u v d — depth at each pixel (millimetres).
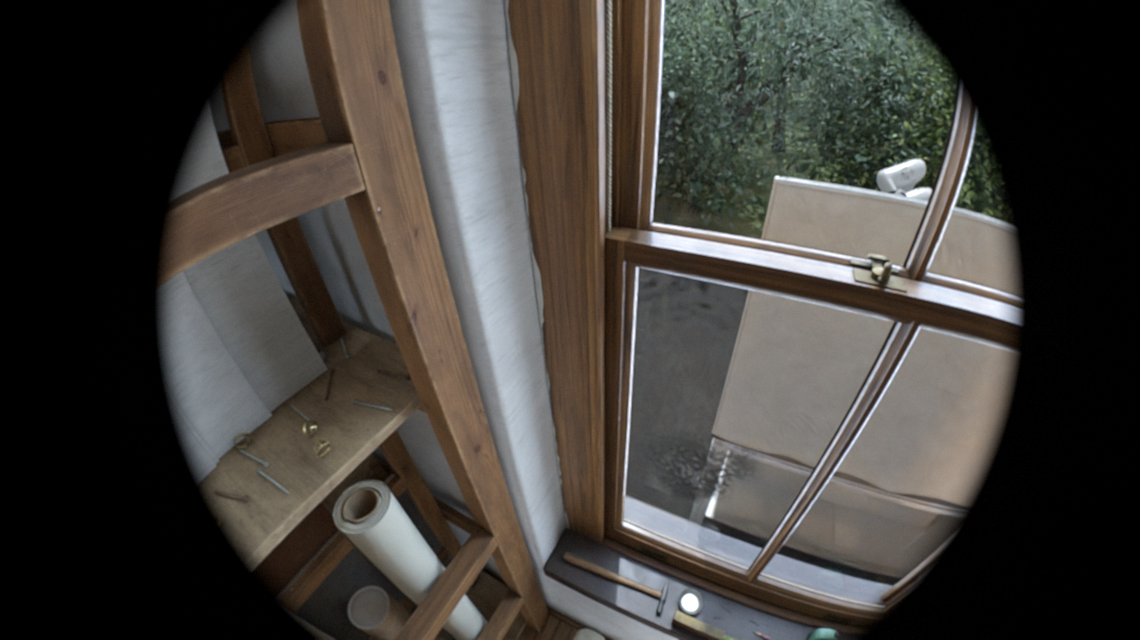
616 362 657
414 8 314
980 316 360
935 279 424
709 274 493
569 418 770
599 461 800
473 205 447
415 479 873
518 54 426
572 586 957
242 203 241
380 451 1109
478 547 701
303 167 277
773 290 469
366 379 547
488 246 490
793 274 443
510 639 1109
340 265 618
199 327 387
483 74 407
